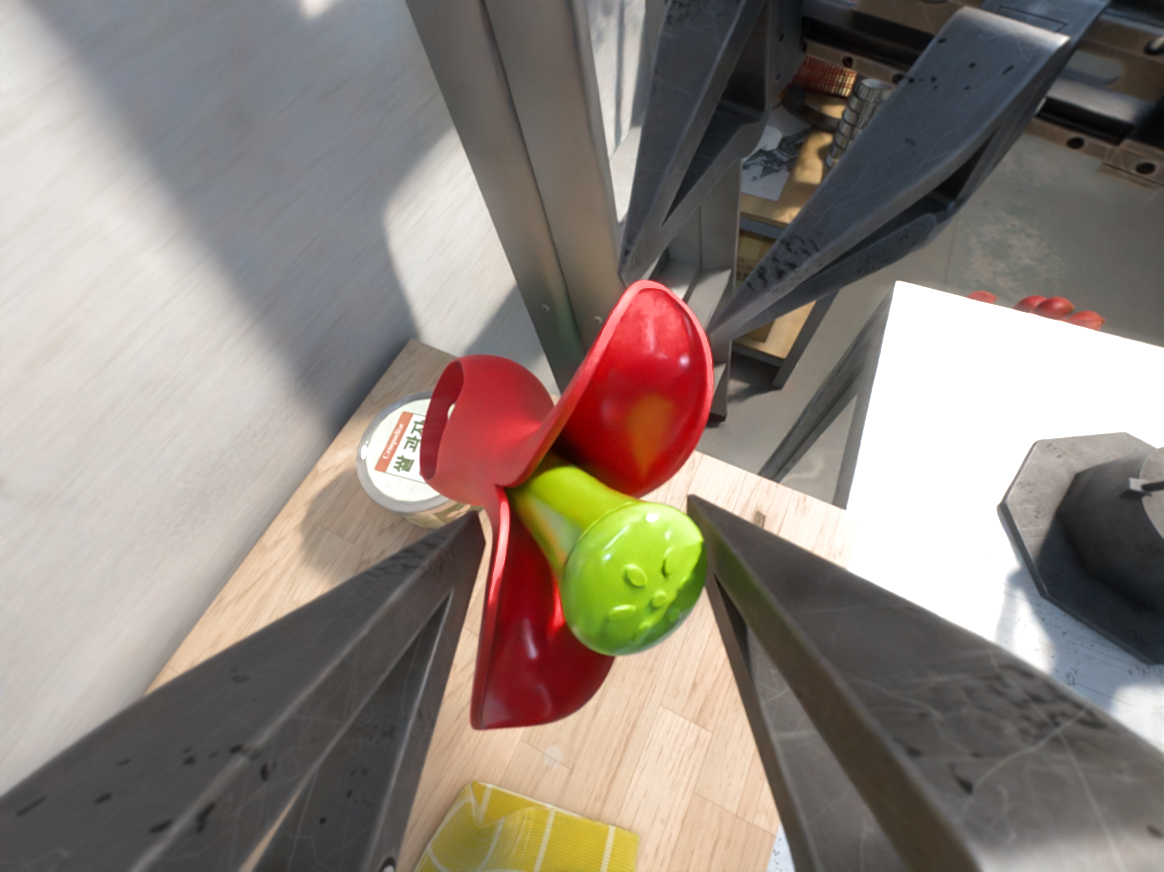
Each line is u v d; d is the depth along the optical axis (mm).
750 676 75
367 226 432
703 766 341
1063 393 496
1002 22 86
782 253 108
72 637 333
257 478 427
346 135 380
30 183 235
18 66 218
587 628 76
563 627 111
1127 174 111
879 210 97
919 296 561
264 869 63
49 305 259
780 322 1396
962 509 452
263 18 299
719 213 787
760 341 1368
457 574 93
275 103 324
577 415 102
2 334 246
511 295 718
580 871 314
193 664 394
